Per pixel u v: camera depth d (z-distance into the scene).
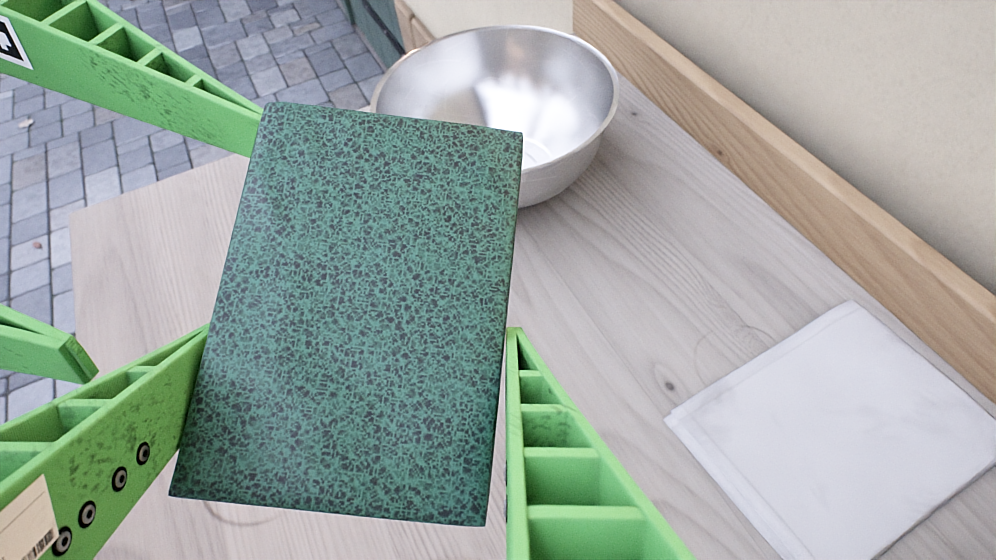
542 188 0.514
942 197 0.447
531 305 0.517
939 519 0.390
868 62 0.457
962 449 0.408
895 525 0.386
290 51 2.344
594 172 0.609
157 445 0.133
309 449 0.142
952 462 0.404
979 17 0.377
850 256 0.497
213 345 0.147
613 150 0.626
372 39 2.225
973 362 0.432
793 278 0.512
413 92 0.609
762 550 0.387
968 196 0.429
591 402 0.459
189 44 2.438
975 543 0.380
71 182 1.974
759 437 0.427
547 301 0.518
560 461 0.104
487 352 0.151
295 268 0.154
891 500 0.395
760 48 0.548
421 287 0.155
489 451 0.145
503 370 0.481
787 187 0.530
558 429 0.121
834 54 0.481
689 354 0.476
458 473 0.143
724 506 0.405
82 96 0.207
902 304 0.469
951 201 0.442
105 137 2.106
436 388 0.148
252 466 0.140
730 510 0.404
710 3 0.582
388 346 0.150
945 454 0.407
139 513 0.435
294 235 0.157
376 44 2.195
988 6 0.370
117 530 0.429
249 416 0.143
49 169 2.024
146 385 0.129
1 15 0.191
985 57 0.383
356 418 0.145
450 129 0.168
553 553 0.090
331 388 0.146
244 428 0.142
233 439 0.142
